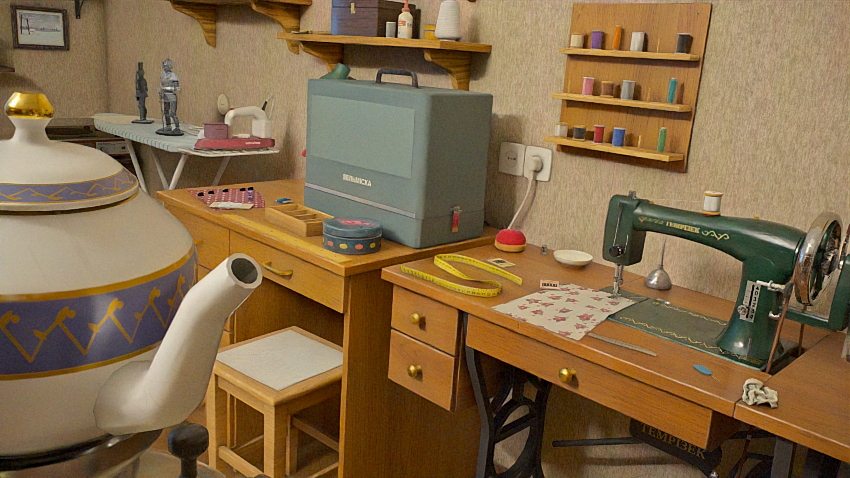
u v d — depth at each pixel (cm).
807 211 139.0
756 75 142.3
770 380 107.3
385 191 170.0
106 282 24.0
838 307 106.1
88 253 24.1
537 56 178.8
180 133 255.8
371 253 160.0
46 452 25.9
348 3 200.0
